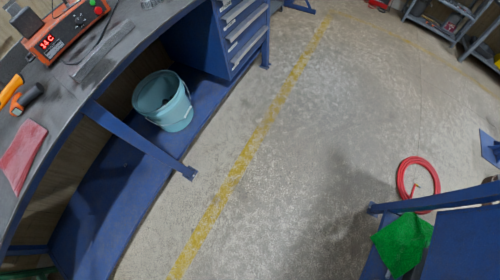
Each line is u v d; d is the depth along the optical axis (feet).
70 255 2.562
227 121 4.362
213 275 3.019
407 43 5.538
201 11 2.236
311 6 6.511
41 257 2.595
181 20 2.575
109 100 3.404
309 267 3.009
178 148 3.454
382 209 2.918
